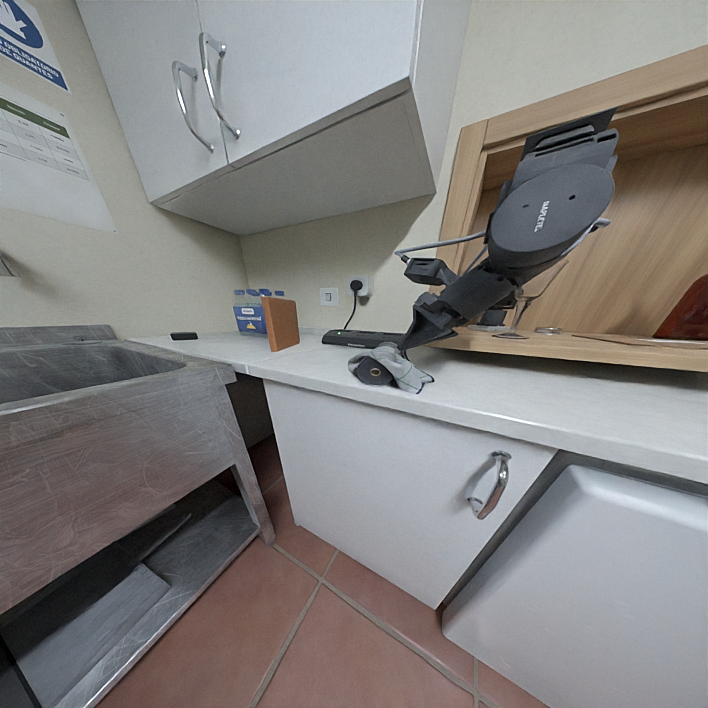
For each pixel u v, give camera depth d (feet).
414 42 0.823
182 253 2.310
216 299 2.745
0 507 0.659
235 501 2.224
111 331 1.962
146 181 1.835
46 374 1.547
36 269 1.572
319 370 1.122
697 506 0.589
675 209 1.476
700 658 0.700
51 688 1.107
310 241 2.347
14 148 1.387
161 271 2.196
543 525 0.795
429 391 0.856
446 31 1.041
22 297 1.552
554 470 0.853
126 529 0.976
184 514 2.070
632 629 0.775
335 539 1.938
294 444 1.524
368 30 0.851
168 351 1.503
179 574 1.603
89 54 1.534
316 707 1.339
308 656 1.536
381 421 1.018
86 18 1.424
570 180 0.404
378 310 2.322
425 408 0.778
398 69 0.858
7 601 0.720
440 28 0.975
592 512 0.659
